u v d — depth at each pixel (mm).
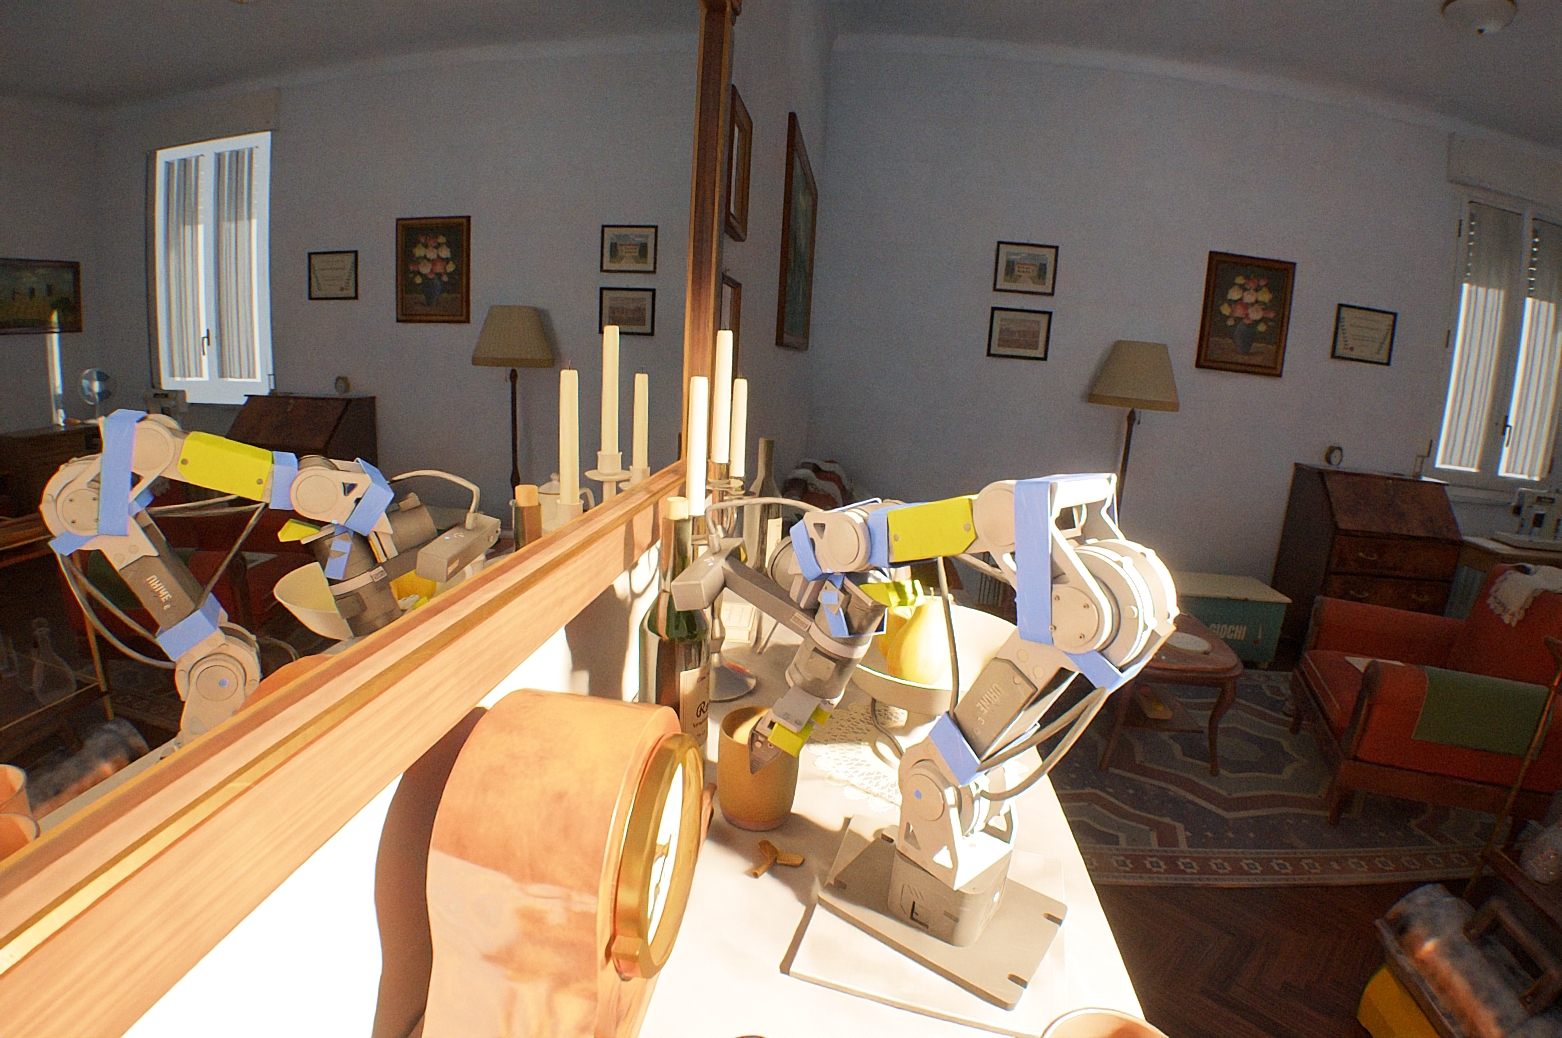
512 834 352
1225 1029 1264
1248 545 3550
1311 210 3131
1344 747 1909
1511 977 929
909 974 477
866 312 3542
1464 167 2893
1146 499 3570
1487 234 2975
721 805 659
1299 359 3305
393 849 397
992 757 487
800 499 2305
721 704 892
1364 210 3086
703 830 587
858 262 3491
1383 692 1776
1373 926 1507
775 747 587
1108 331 3411
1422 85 2672
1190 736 2544
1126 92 3137
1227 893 1694
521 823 355
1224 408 3415
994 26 3027
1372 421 3315
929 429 3634
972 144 3293
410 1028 406
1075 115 3197
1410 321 3170
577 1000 342
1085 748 2457
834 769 759
